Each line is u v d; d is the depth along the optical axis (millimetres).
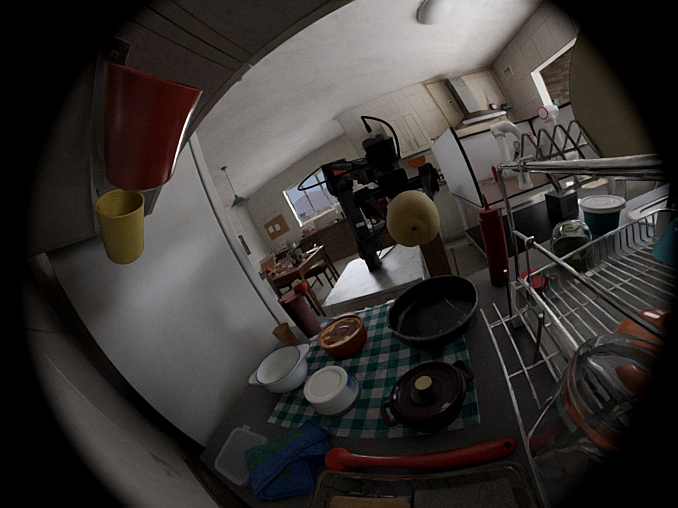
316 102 2098
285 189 4997
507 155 1112
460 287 402
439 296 439
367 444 201
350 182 706
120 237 143
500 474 79
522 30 726
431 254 1707
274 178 4835
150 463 89
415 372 241
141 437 127
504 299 318
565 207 1113
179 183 479
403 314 448
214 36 80
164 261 395
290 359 459
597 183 1358
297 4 83
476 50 1242
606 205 177
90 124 61
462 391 174
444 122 2476
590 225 230
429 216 253
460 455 117
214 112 1217
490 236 326
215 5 52
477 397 189
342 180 685
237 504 112
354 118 2837
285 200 5106
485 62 1537
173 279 411
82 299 155
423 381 199
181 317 400
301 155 4222
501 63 1379
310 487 138
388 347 394
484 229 332
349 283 832
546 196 1352
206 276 526
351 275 906
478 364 239
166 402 249
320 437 225
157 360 283
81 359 128
